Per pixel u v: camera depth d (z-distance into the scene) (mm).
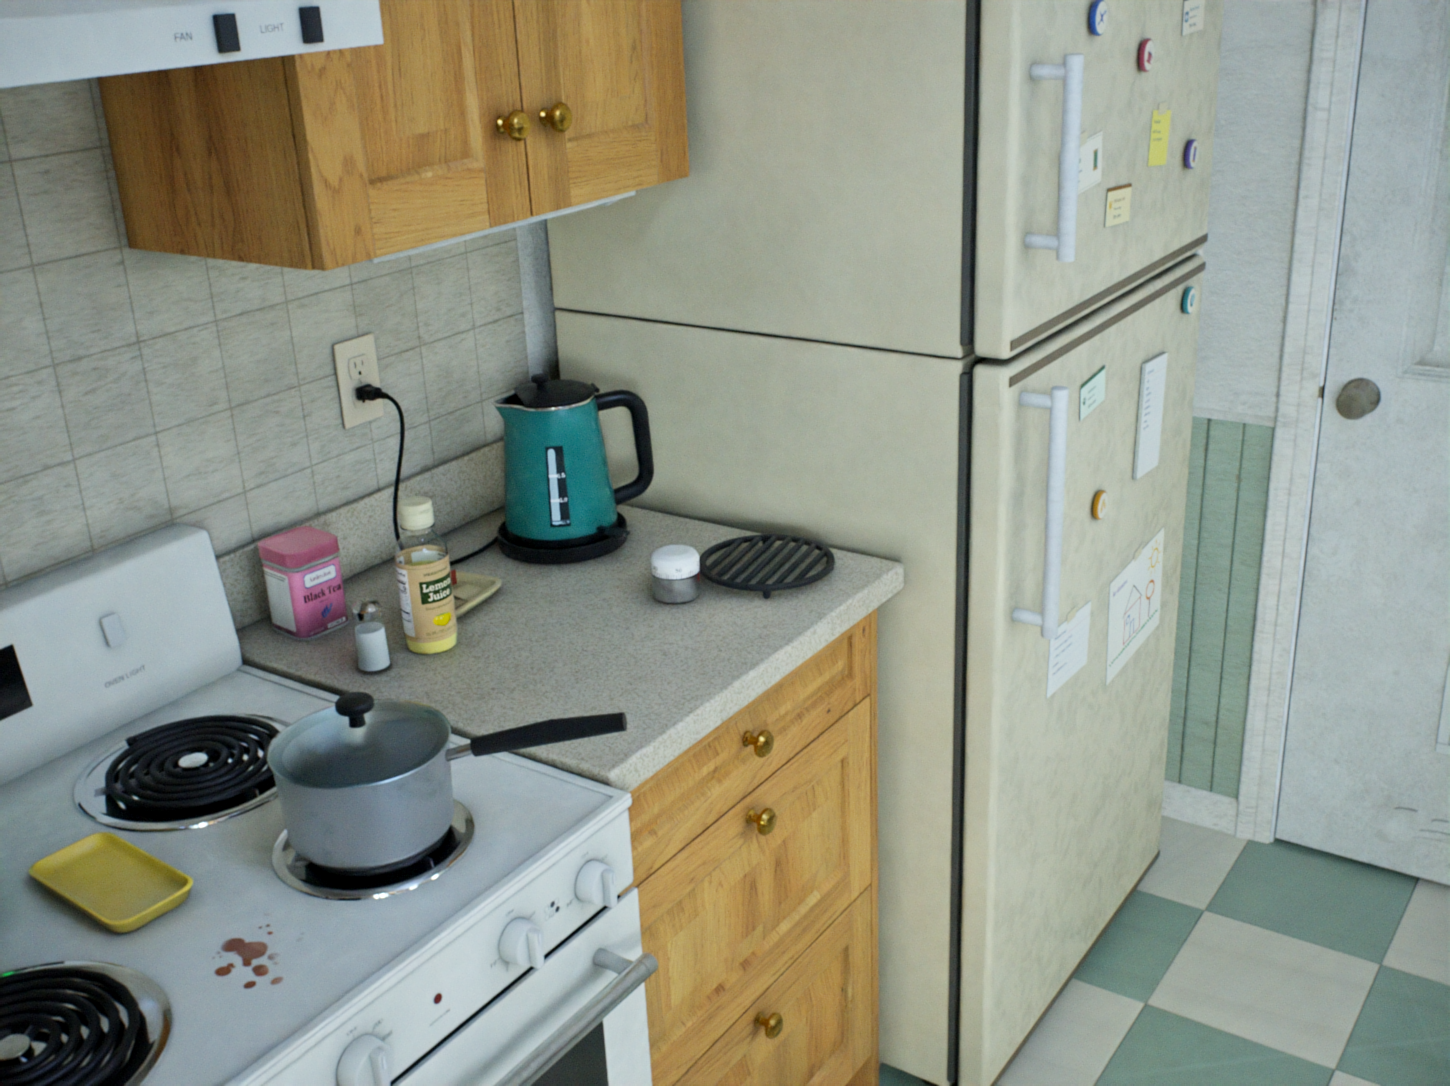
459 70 1654
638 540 2147
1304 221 2563
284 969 1302
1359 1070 2410
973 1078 2319
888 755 2201
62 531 1704
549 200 1801
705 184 2049
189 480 1833
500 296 2224
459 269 2145
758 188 2005
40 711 1640
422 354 2115
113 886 1420
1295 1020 2524
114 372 1722
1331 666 2815
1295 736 2901
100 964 1314
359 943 1332
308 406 1964
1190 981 2627
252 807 1545
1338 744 2858
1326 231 2555
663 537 2154
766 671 1781
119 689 1715
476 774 1591
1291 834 2974
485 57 1672
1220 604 2897
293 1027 1232
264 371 1896
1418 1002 2552
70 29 1139
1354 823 2893
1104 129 2008
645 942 1756
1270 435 2736
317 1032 1228
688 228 2089
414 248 1672
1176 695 3014
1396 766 2809
